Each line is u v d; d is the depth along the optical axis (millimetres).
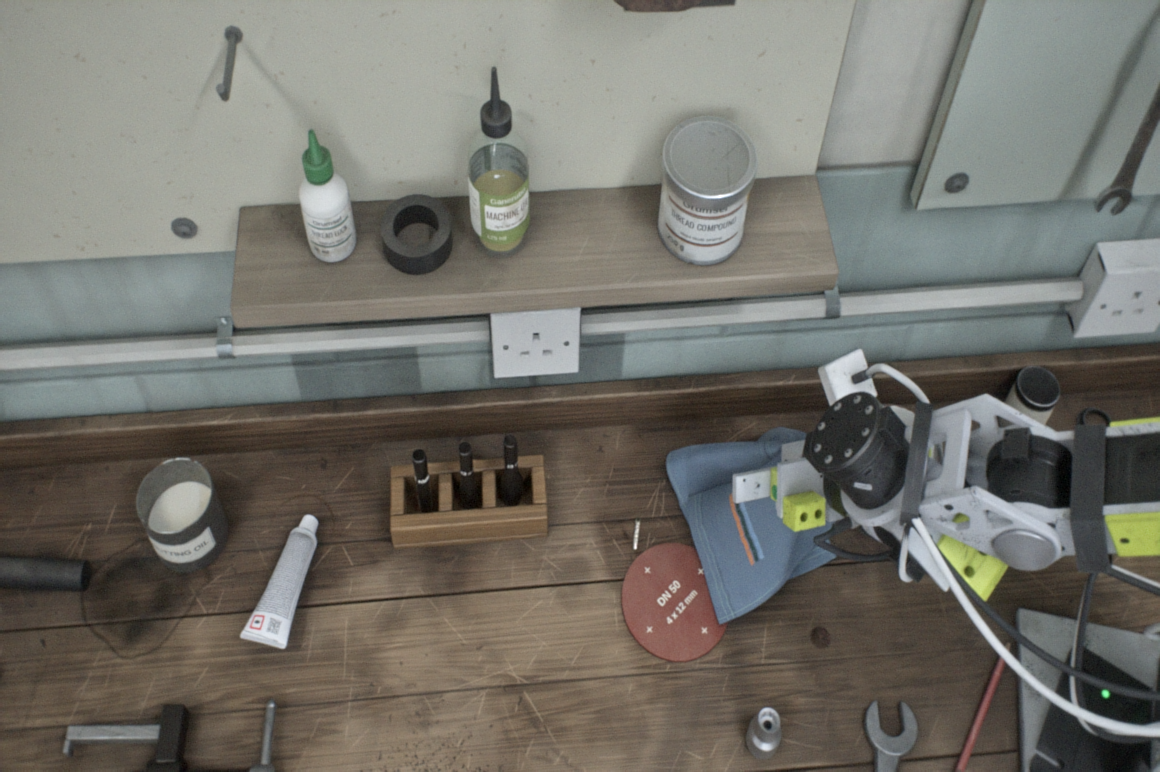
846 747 1066
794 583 1149
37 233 960
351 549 1158
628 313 1112
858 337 1196
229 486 1192
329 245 911
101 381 1139
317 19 832
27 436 1159
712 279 927
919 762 1061
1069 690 1077
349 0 822
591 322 1108
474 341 1109
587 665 1101
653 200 968
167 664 1094
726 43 879
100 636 1107
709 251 922
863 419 840
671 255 938
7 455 1178
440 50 860
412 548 1160
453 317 1114
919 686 1098
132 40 832
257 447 1207
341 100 886
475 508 1175
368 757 1053
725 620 1118
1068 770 1039
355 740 1060
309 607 1126
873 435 824
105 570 1142
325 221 892
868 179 1029
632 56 880
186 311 1075
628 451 1223
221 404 1182
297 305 905
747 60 893
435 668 1096
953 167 999
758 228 955
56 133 886
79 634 1107
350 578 1142
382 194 960
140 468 1201
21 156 899
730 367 1214
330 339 1091
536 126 921
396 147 924
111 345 1079
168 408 1179
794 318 1125
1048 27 898
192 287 1053
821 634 1121
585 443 1227
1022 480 810
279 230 943
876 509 854
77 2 805
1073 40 909
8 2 800
